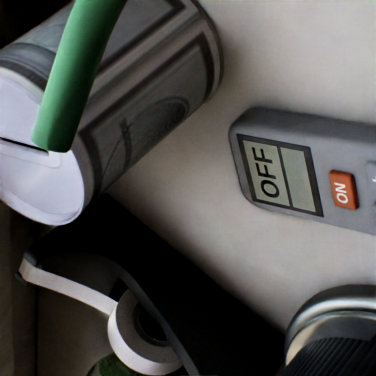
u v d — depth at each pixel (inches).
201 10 19.60
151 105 18.68
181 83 19.24
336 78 18.68
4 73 17.49
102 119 17.81
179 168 22.98
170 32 19.08
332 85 18.83
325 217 19.88
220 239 23.60
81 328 30.20
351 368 19.55
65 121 11.22
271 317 24.18
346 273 21.65
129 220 24.92
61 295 29.75
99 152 17.82
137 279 24.05
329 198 19.50
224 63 20.18
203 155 22.21
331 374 20.53
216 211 23.09
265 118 19.73
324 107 19.27
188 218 23.87
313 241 21.69
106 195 25.16
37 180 18.91
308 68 18.94
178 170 23.05
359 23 17.64
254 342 23.92
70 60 10.97
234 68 20.10
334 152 18.71
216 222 23.32
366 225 19.32
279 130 19.33
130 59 18.40
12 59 17.82
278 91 19.75
